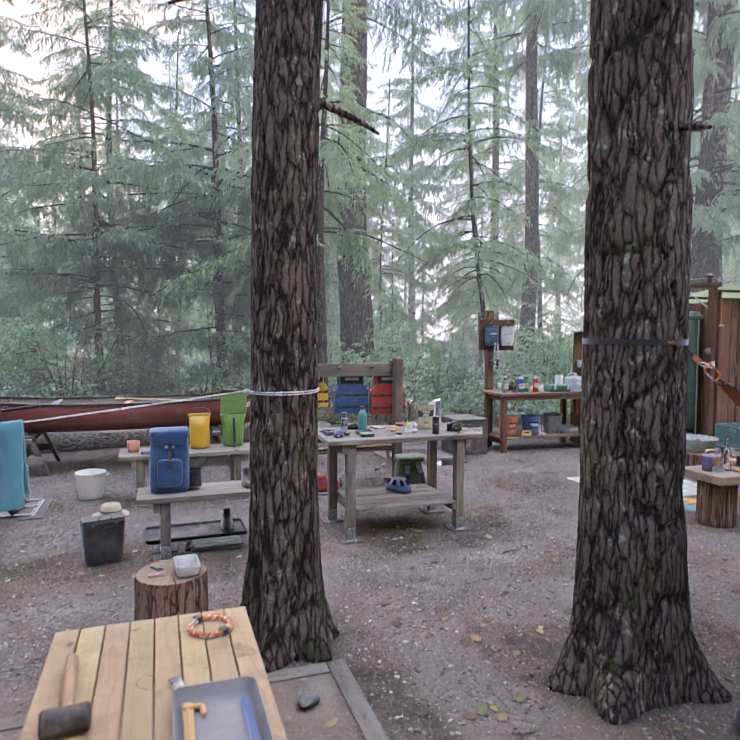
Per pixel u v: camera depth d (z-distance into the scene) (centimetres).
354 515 474.1
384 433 500.7
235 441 608.6
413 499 503.5
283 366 294.9
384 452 819.4
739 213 1395.2
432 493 522.9
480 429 819.6
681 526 272.7
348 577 403.5
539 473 708.6
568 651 279.4
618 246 264.3
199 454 580.0
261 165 291.7
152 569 299.4
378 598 371.8
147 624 188.5
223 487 454.7
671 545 267.1
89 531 416.4
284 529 297.8
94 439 830.4
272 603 296.1
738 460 529.0
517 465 751.3
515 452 832.6
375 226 3310.8
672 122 256.1
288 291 293.2
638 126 257.2
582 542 280.8
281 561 297.7
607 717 255.2
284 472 296.5
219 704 147.6
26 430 688.8
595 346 273.6
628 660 262.7
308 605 302.4
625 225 261.0
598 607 275.0
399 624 338.0
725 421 964.9
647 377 261.0
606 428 269.6
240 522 515.2
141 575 291.9
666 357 261.1
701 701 268.8
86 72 1226.3
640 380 261.8
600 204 270.7
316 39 294.4
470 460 778.2
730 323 957.9
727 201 1470.6
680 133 257.6
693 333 976.7
